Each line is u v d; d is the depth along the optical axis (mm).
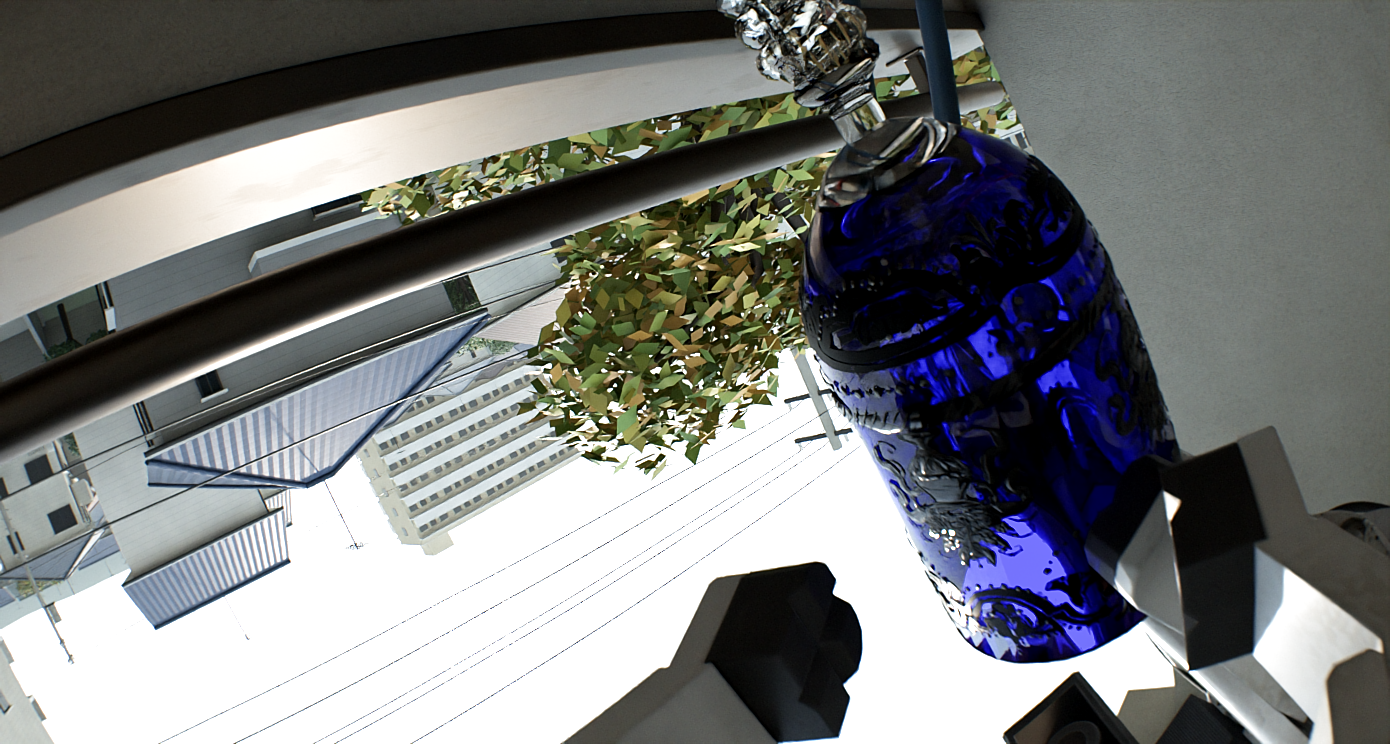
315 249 14918
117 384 339
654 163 630
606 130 4495
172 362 364
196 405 13339
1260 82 757
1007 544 93
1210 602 54
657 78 652
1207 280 914
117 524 18855
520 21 503
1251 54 752
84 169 286
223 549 21235
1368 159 658
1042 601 95
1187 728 127
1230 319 901
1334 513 125
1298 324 815
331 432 16684
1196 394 973
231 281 14416
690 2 624
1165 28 836
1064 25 947
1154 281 979
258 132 368
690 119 4583
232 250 14560
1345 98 659
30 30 278
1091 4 903
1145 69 882
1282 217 795
